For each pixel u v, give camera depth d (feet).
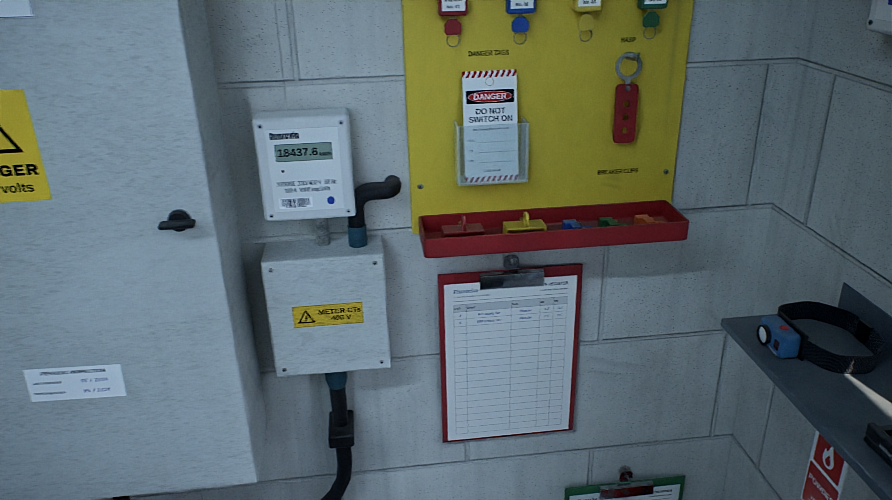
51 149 2.745
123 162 2.798
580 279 3.768
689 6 3.281
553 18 3.228
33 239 2.877
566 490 4.348
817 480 3.538
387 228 3.565
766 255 3.869
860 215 3.105
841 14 3.137
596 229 3.350
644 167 3.575
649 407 4.225
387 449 4.113
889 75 2.878
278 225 3.489
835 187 3.258
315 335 3.497
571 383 4.032
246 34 3.120
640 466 4.402
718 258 3.872
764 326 2.963
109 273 2.974
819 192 3.376
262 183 3.229
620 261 3.805
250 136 3.299
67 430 3.249
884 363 2.881
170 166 2.827
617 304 3.910
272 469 4.070
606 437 4.277
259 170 3.207
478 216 3.561
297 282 3.372
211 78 3.079
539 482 4.354
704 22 3.346
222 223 3.096
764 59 3.454
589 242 3.373
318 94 3.261
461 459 4.208
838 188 3.238
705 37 3.375
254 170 3.365
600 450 4.311
